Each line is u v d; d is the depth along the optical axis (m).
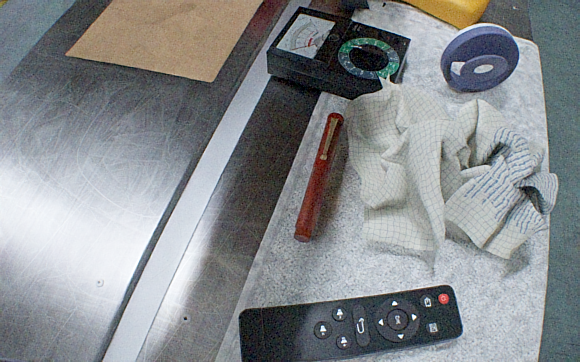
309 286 0.327
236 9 0.513
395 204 0.356
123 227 0.356
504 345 0.297
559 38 1.698
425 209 0.331
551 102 1.467
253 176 0.385
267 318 0.297
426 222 0.342
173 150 0.399
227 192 0.376
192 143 0.404
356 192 0.372
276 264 0.337
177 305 0.321
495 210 0.313
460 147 0.307
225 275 0.335
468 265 0.335
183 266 0.339
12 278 0.325
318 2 0.525
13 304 0.312
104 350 0.307
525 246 0.342
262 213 0.365
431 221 0.303
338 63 0.411
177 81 0.448
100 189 0.376
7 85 0.453
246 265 0.340
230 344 0.302
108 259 0.340
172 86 0.444
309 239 0.337
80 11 0.527
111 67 0.462
